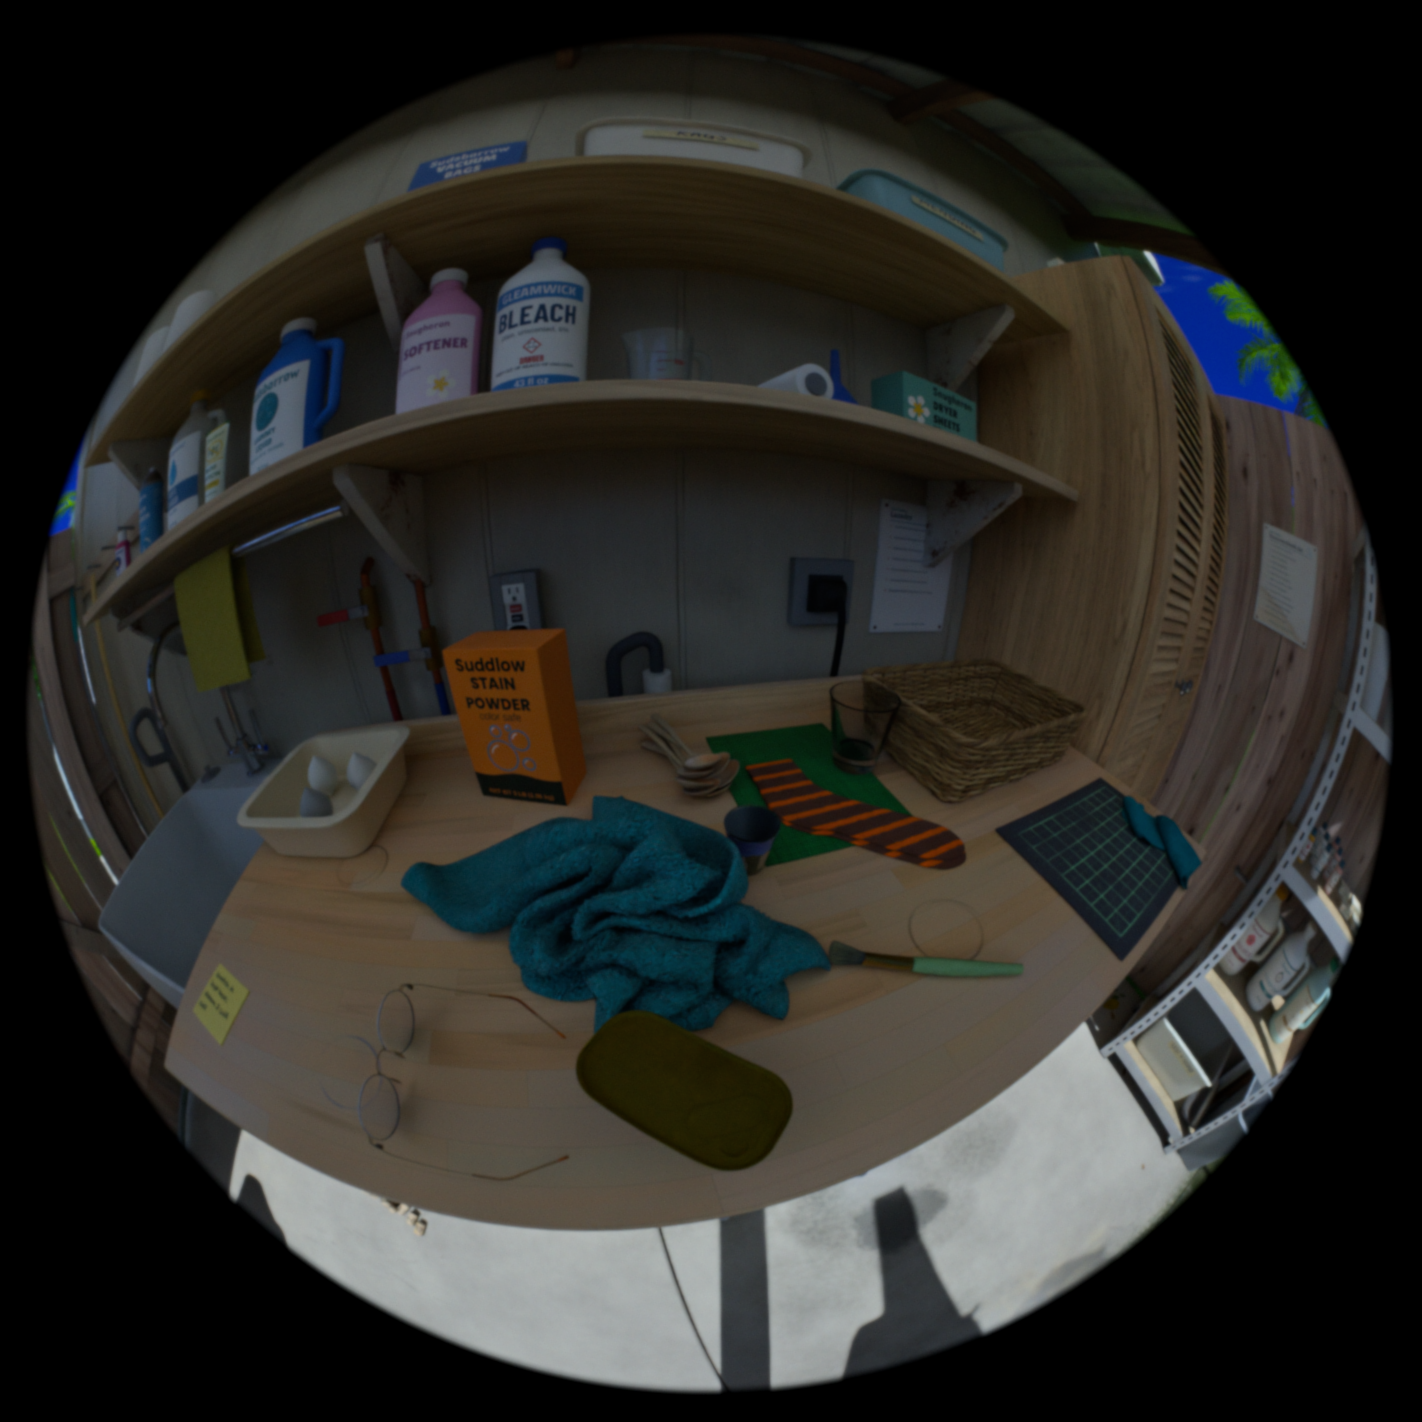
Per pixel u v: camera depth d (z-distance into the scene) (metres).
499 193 0.145
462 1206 0.081
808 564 0.660
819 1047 0.211
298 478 0.246
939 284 0.333
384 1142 0.101
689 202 0.227
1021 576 0.628
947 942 0.275
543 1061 0.195
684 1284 0.239
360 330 0.296
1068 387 0.375
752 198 0.217
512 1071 0.184
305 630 0.495
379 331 0.313
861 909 0.319
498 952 0.271
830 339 0.500
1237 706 0.477
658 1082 0.140
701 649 0.709
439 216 0.145
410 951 0.253
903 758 0.506
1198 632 0.486
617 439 0.462
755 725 0.627
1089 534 0.455
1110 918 0.244
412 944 0.259
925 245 0.246
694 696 0.612
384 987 0.215
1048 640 0.592
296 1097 0.092
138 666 0.301
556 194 0.177
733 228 0.286
